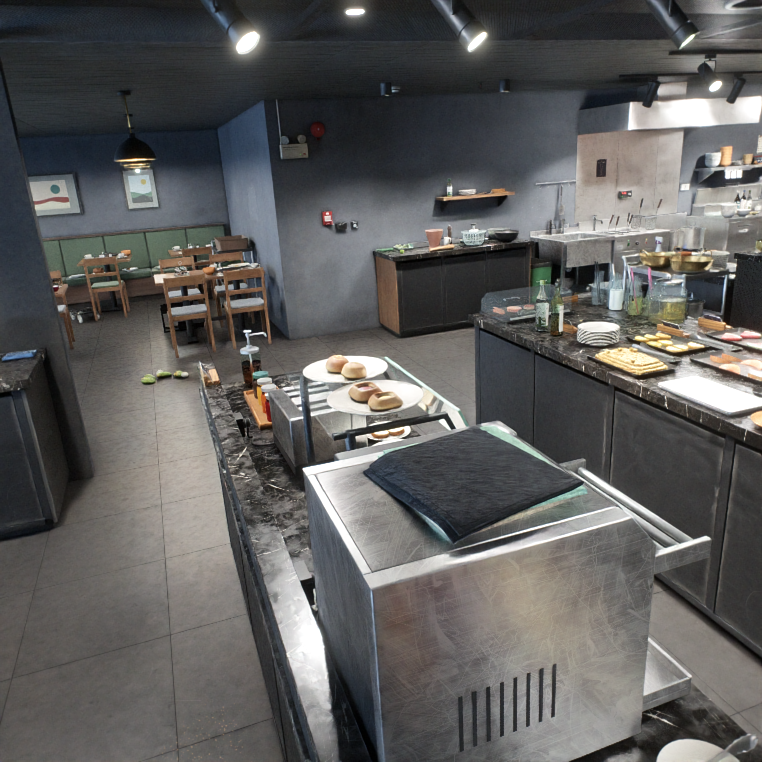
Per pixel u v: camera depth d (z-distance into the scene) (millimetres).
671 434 2558
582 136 7720
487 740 939
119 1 2526
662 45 4592
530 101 7372
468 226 7551
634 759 1032
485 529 902
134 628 2759
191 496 3857
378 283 7318
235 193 9420
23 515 3479
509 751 964
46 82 4463
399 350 6560
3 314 3749
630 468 2829
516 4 3255
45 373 3907
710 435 2371
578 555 897
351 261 7189
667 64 5716
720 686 2276
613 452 2923
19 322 3789
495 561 848
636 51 4797
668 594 2755
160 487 3993
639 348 3028
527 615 896
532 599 891
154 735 2225
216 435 2309
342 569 938
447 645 862
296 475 2022
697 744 1033
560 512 934
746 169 8349
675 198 8436
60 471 3847
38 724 2303
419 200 7257
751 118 7384
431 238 6927
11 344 3807
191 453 4452
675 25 2569
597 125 7339
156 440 4710
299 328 7205
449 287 7005
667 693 1109
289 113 6528
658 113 6951
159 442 4671
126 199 10009
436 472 1025
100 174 9815
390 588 802
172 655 2589
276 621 1204
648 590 967
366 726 959
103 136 9686
